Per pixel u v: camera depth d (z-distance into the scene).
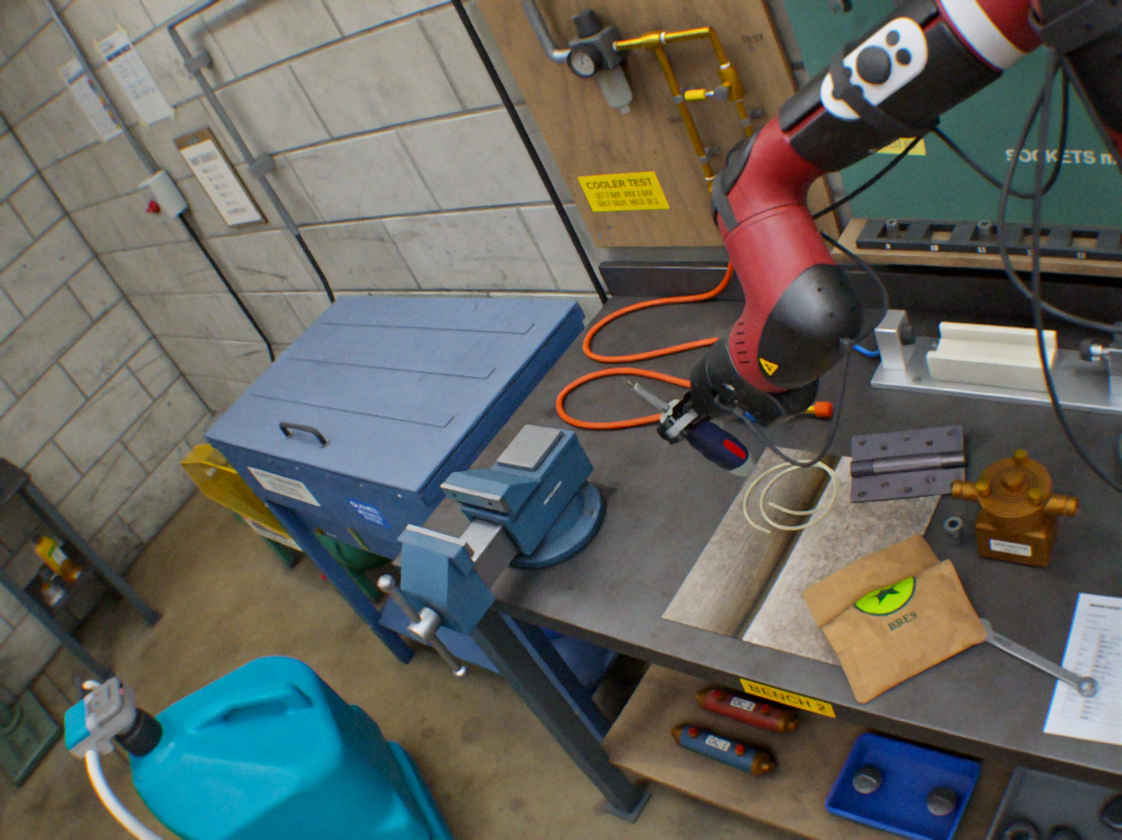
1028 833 1.338
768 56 1.236
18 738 3.019
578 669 2.099
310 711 1.849
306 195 2.213
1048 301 1.233
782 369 0.814
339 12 1.662
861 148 0.721
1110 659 0.852
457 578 1.190
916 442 1.175
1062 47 0.442
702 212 1.537
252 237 2.532
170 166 2.502
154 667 3.075
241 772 1.684
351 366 2.009
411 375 1.864
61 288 3.304
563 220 1.731
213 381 3.609
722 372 0.892
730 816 1.863
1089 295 1.180
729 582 1.162
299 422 1.921
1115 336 1.072
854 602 1.035
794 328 0.775
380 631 2.508
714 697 1.805
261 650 2.905
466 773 2.228
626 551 1.281
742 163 0.786
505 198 1.821
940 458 1.134
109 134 2.572
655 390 1.522
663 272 1.670
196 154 2.349
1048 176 1.111
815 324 0.766
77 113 2.602
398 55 1.672
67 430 3.399
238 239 2.589
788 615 1.086
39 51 2.446
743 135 1.369
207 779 1.677
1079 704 0.834
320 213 2.247
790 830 1.588
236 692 1.790
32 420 3.274
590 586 1.260
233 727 1.776
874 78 0.656
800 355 0.789
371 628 2.524
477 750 2.270
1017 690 0.882
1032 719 0.850
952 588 0.972
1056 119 1.043
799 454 1.276
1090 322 0.527
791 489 1.235
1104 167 1.047
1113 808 1.298
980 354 1.218
